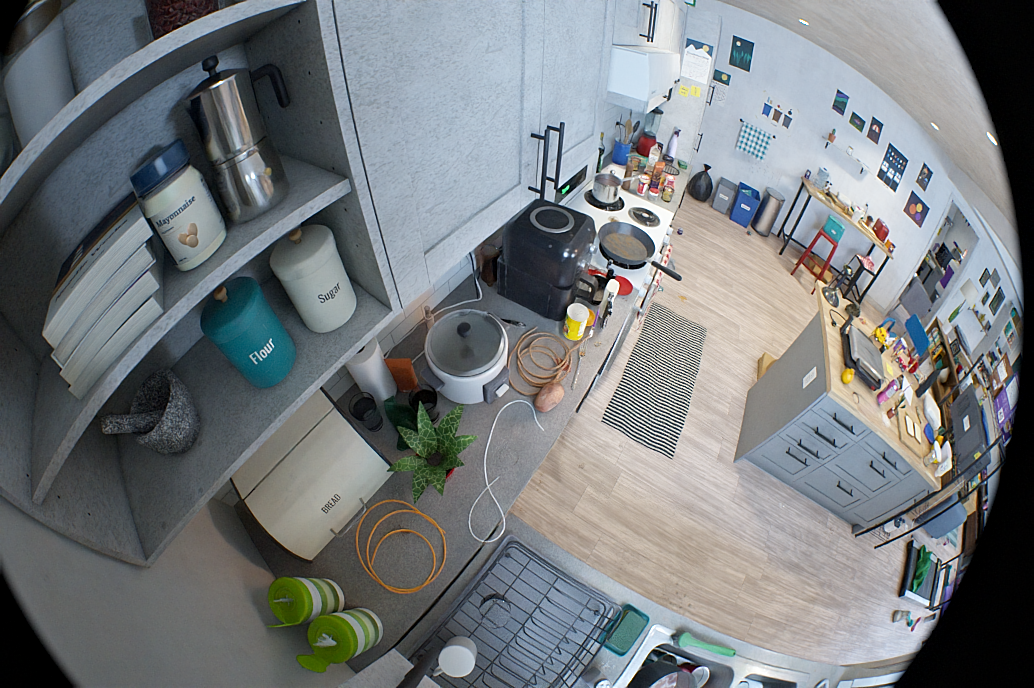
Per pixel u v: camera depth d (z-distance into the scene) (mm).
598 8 608
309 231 453
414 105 387
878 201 1711
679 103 1909
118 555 172
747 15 1828
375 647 520
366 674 160
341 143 332
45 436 110
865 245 2107
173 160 206
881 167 1487
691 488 1499
